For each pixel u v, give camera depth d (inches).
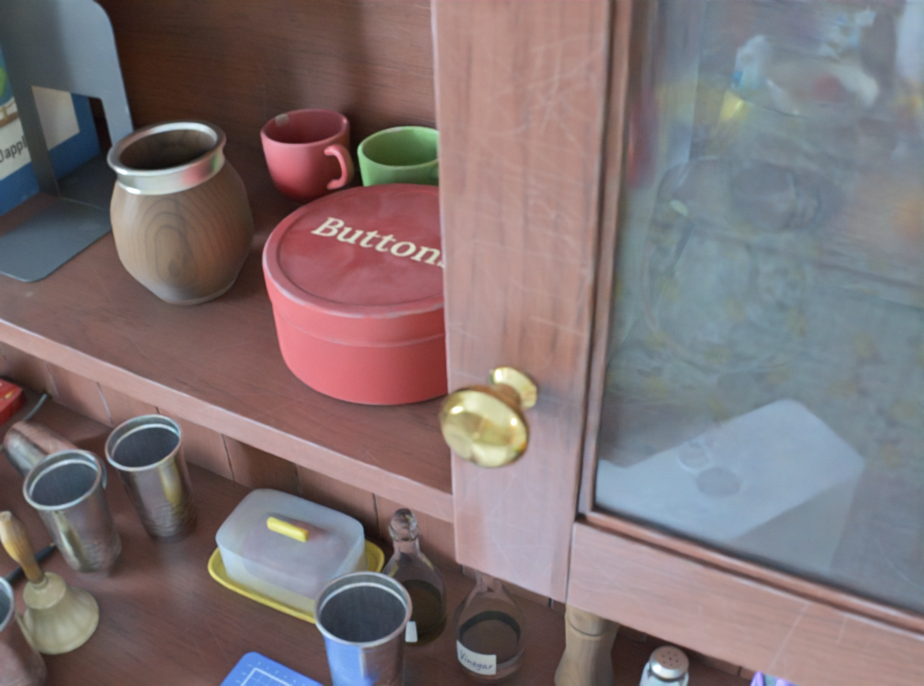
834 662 13.80
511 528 15.58
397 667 30.09
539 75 10.58
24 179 26.70
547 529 15.16
